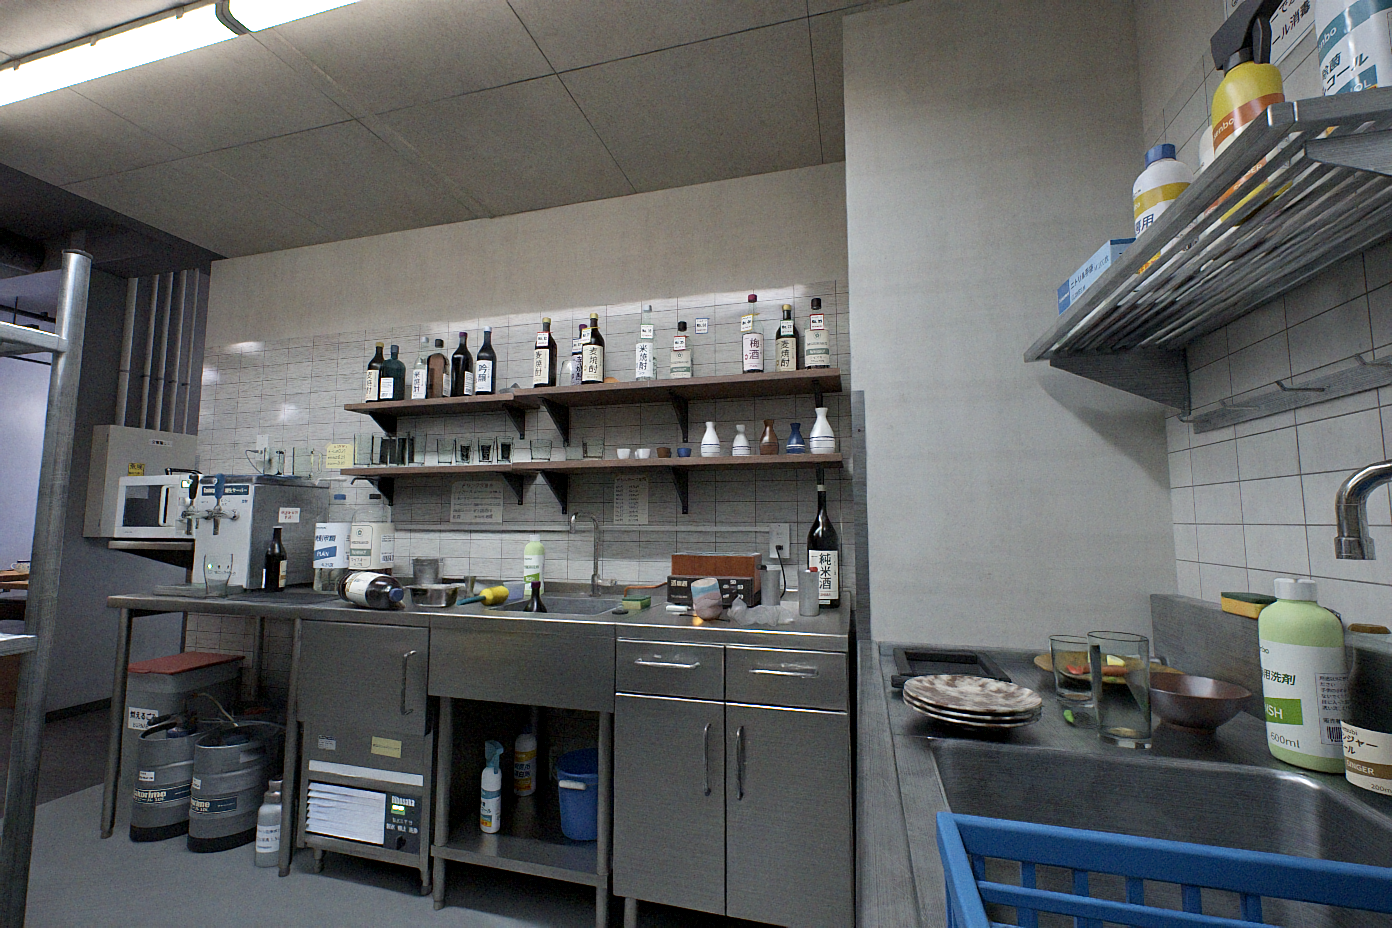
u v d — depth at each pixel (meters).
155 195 2.423
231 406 2.910
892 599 1.393
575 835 1.766
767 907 1.443
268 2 1.456
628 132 2.024
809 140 2.065
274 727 2.268
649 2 1.516
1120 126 1.352
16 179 2.311
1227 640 0.978
